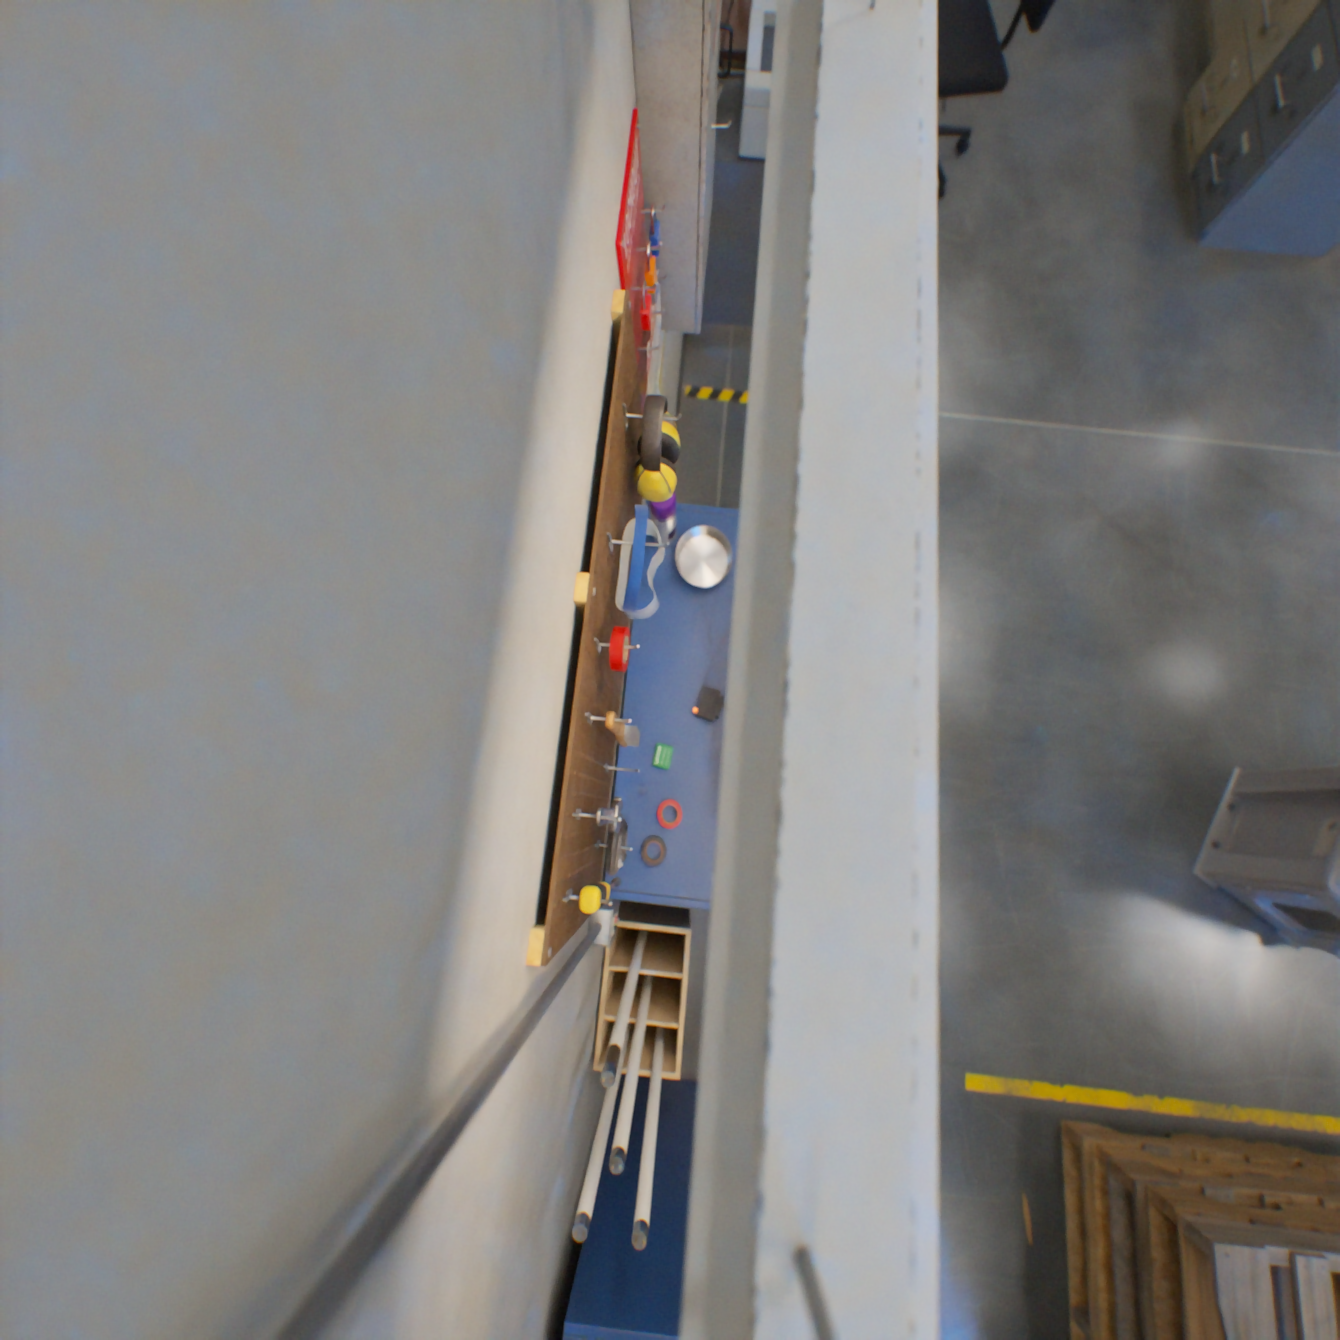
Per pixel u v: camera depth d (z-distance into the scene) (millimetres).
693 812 1416
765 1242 362
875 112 540
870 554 453
